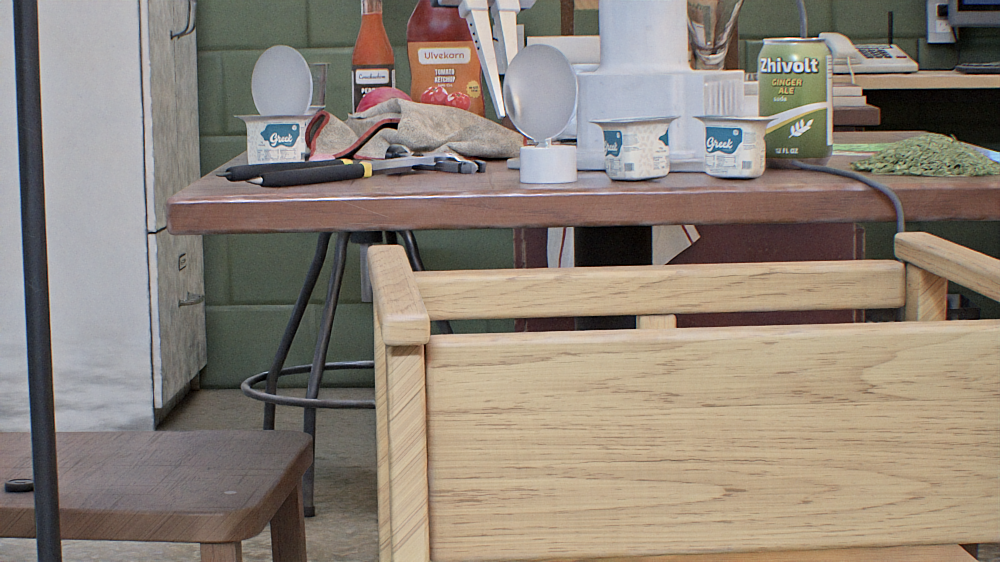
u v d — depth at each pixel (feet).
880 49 16.546
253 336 18.206
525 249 12.866
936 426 4.597
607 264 7.257
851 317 12.755
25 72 4.646
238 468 7.504
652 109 6.726
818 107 6.604
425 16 8.056
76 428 16.283
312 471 13.575
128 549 12.870
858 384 4.582
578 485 4.604
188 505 6.955
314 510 13.595
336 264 13.748
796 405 4.586
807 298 5.659
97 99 15.920
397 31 17.746
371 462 15.182
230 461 7.624
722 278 5.649
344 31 17.783
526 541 4.620
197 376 18.209
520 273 5.649
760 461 4.602
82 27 15.854
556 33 17.641
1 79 15.960
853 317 12.754
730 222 6.099
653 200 6.097
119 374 16.196
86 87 15.914
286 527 8.119
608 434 4.590
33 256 4.701
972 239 17.582
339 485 14.473
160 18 16.270
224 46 17.887
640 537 4.622
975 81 15.789
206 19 17.868
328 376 18.200
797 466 4.605
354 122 7.693
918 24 17.374
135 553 12.770
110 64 15.875
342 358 18.169
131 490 7.192
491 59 6.425
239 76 17.913
